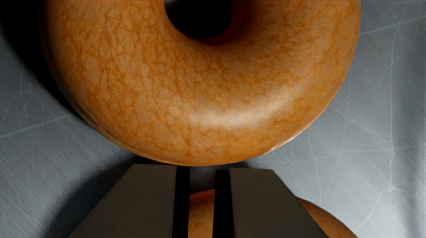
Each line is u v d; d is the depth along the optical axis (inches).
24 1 12.12
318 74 10.91
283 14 10.91
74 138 12.21
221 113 10.75
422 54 12.71
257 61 10.85
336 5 10.91
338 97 12.59
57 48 10.83
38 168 12.17
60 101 12.19
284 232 5.16
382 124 12.66
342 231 11.15
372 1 12.62
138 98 10.68
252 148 11.04
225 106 10.75
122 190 5.70
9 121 12.12
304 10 10.86
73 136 12.21
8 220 12.14
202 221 10.87
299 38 10.85
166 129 10.78
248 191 5.70
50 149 12.18
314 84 10.92
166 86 10.67
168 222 5.28
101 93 10.74
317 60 10.88
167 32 10.91
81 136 12.22
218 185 5.85
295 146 12.53
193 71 10.76
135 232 5.15
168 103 10.69
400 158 12.69
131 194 5.65
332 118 12.58
